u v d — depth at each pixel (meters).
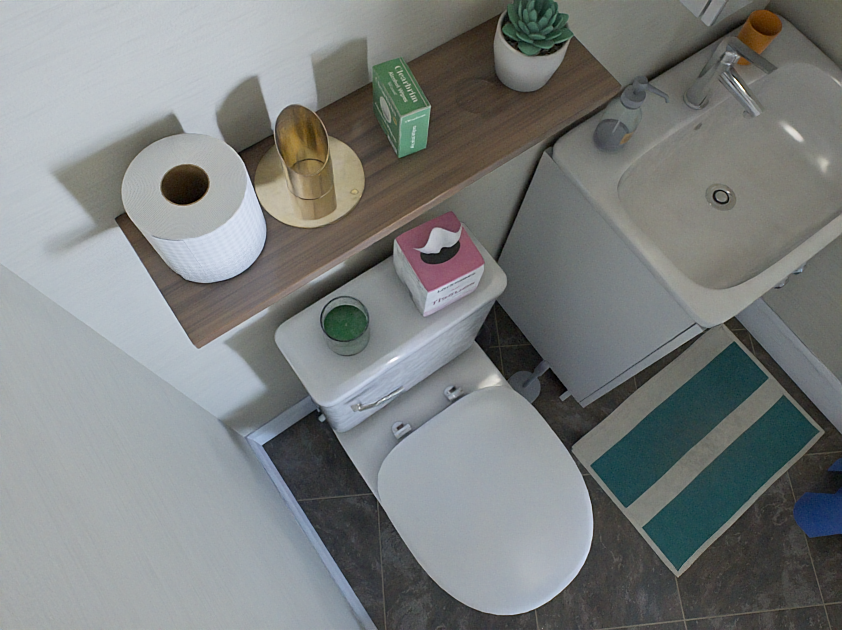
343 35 0.650
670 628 1.728
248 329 1.121
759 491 1.863
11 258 0.620
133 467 0.612
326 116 0.721
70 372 0.610
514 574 1.322
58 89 0.500
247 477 1.291
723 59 1.145
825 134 1.380
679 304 1.140
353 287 1.138
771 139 1.419
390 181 0.698
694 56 1.315
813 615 1.762
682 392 1.951
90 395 0.625
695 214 1.345
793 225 1.339
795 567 1.803
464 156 0.715
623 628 1.720
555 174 1.258
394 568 1.736
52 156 0.550
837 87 1.322
